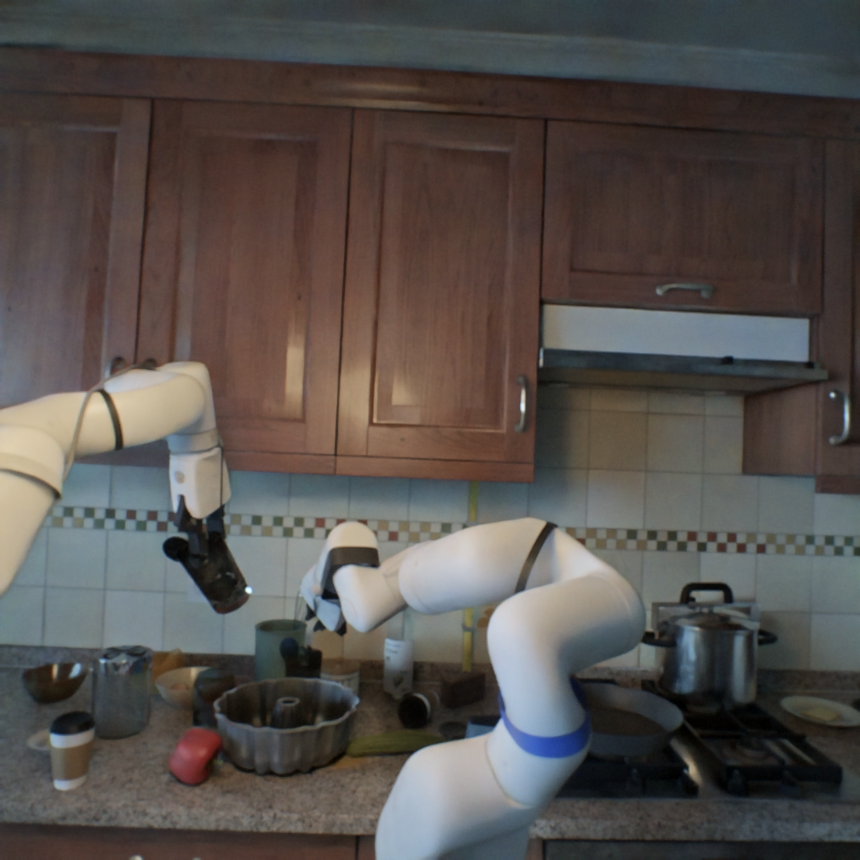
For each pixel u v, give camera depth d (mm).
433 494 1548
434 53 1549
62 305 1219
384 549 1540
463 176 1253
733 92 1234
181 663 1411
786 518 1574
